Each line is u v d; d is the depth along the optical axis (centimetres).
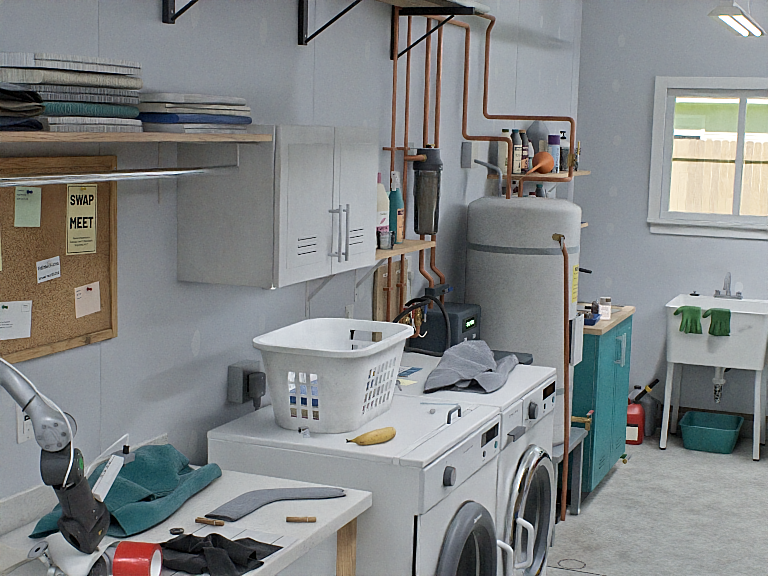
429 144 491.8
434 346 505.0
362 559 325.5
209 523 283.9
